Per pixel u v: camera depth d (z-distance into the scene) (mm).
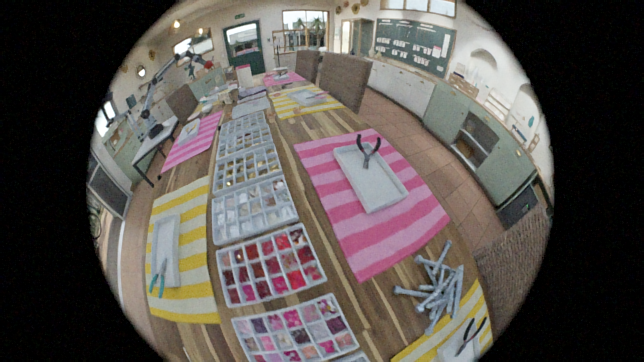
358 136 445
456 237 283
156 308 131
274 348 154
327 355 150
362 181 387
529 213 92
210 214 330
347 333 183
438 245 278
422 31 1185
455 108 1311
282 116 605
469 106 1083
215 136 548
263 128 530
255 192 363
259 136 503
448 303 154
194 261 248
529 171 454
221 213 324
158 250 238
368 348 160
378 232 309
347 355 154
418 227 310
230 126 558
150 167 1572
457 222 1049
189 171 425
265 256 260
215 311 189
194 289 208
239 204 329
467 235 955
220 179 381
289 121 579
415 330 167
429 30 1058
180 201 346
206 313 180
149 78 1283
